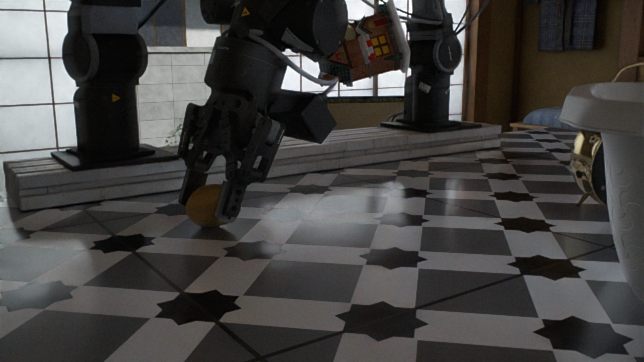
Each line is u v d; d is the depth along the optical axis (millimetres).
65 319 400
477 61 4558
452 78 4579
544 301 425
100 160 726
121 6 735
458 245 549
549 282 460
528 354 351
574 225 610
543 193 749
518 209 673
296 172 869
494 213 657
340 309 414
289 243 557
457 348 358
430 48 1025
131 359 347
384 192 758
